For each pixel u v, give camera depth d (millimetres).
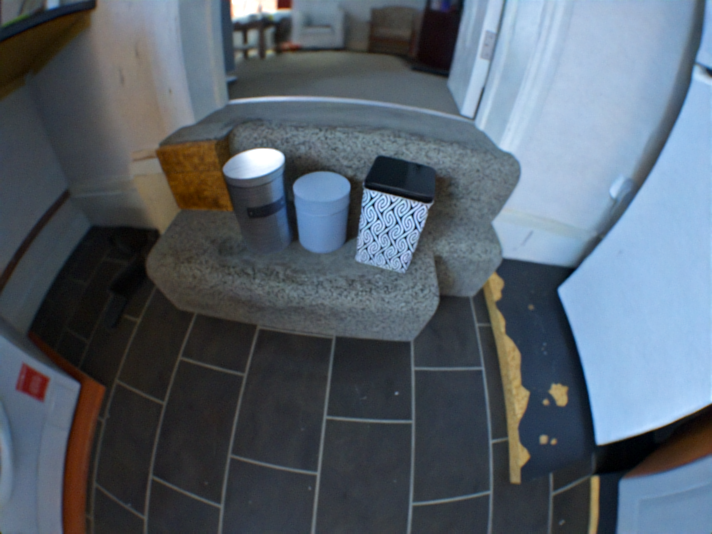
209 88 515
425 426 483
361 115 546
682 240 220
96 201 652
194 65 416
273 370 544
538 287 715
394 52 3460
